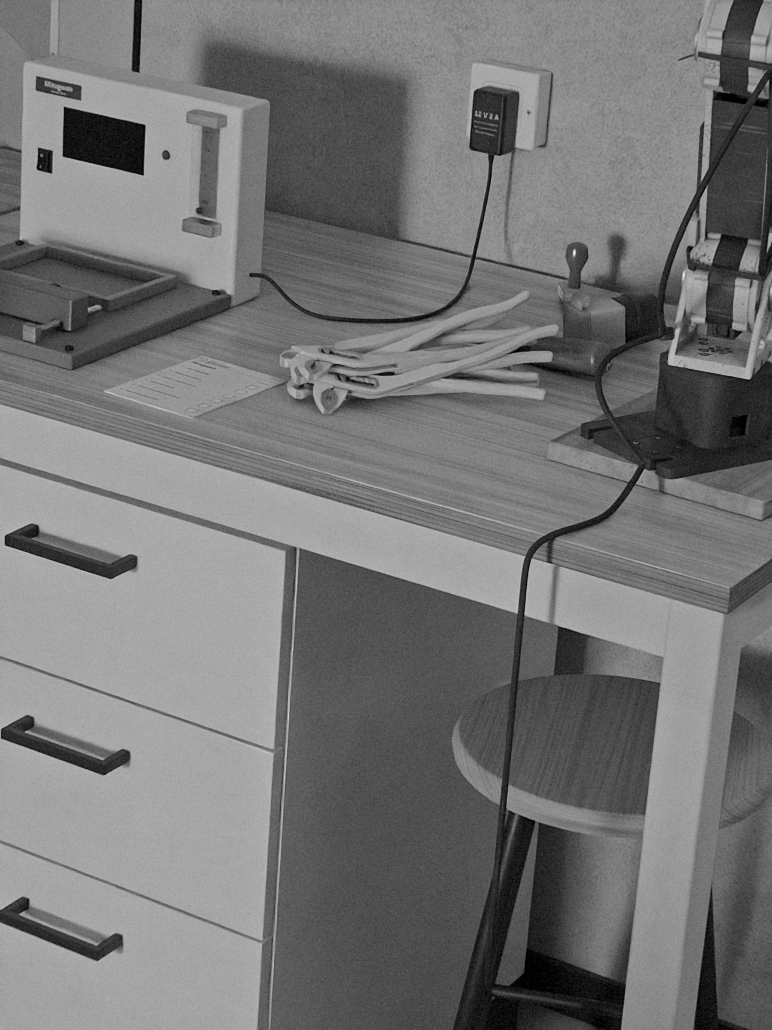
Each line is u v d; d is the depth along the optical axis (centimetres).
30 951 283.3
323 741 266.4
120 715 267.7
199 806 265.6
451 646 285.6
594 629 232.8
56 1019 284.1
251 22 316.3
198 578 257.7
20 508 267.1
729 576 225.5
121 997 278.2
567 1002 293.2
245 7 316.2
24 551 262.7
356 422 254.2
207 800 264.8
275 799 261.4
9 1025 288.0
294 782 263.4
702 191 228.1
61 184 291.3
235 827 263.9
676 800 232.3
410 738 282.6
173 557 258.6
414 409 258.7
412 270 301.4
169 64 324.0
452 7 301.9
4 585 271.0
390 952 291.0
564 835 324.7
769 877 311.3
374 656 271.2
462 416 257.8
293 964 272.5
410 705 280.7
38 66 288.7
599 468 245.3
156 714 265.2
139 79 285.3
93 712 269.5
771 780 264.3
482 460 247.0
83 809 273.8
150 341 272.3
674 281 296.8
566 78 296.9
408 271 301.0
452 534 236.2
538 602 235.0
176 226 284.8
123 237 288.9
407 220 312.6
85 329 269.3
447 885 299.2
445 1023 307.8
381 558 242.5
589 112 296.6
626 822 254.5
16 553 269.0
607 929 325.2
